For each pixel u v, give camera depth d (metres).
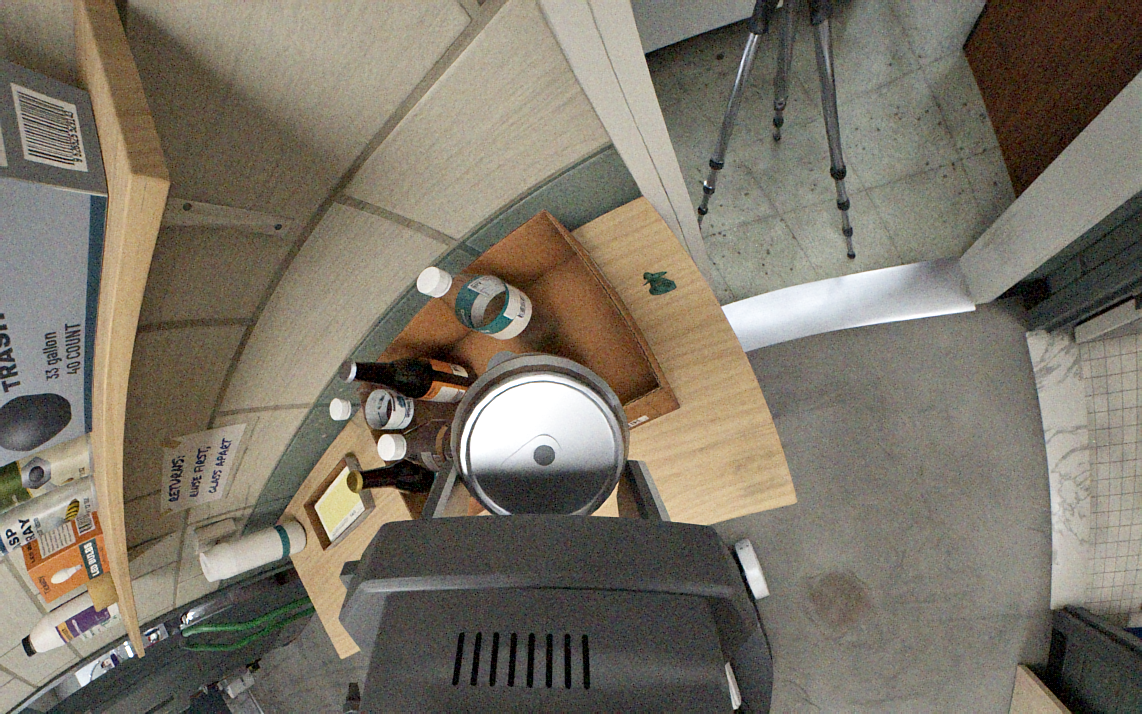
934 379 0.394
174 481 0.463
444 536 0.088
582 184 0.168
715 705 0.069
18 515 0.148
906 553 0.753
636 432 0.403
